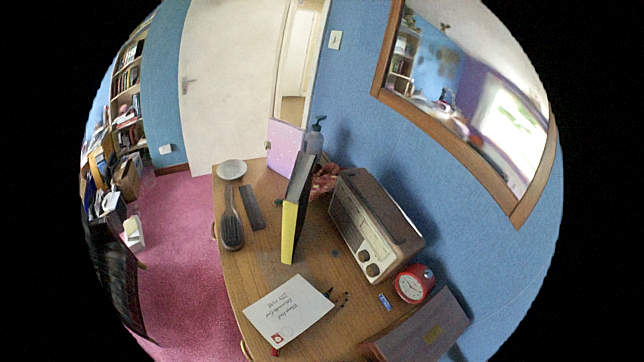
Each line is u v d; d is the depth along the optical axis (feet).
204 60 3.565
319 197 1.873
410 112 1.326
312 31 9.892
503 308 0.583
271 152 2.118
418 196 1.486
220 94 4.490
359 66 1.806
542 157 0.397
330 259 1.549
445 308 0.948
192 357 1.788
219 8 2.609
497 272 0.769
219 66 3.922
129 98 3.773
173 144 5.043
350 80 2.002
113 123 3.292
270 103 5.581
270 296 1.209
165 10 1.487
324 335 1.053
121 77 2.510
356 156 2.189
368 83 1.759
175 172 5.649
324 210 1.939
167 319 2.269
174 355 1.500
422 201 1.453
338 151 2.515
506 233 0.746
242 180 2.042
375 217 1.250
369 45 1.577
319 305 1.182
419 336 0.801
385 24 1.286
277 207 1.862
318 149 2.216
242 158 6.235
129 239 2.918
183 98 3.936
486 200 0.912
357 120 2.051
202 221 4.608
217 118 4.914
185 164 5.694
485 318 0.732
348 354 0.942
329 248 1.628
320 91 2.660
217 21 2.912
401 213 1.346
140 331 0.980
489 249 0.873
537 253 0.414
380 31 1.378
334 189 1.691
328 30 2.118
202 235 4.304
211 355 2.090
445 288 1.079
